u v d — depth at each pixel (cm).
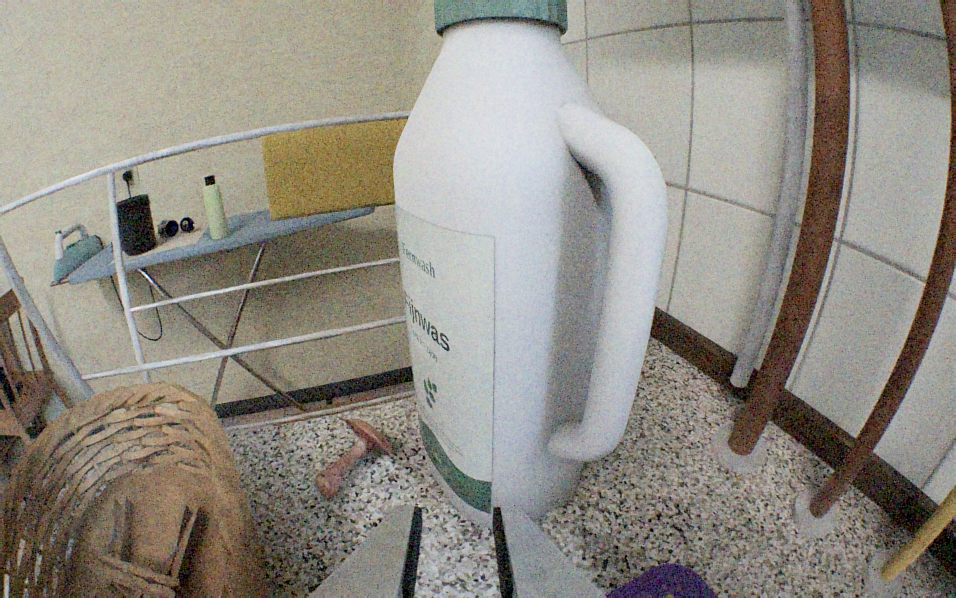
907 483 10.9
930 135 9.2
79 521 13.3
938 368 10.3
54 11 58.3
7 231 78.2
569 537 18.2
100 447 17.3
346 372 161.2
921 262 11.7
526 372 14.1
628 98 34.3
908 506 10.0
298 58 109.8
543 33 12.1
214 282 126.5
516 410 14.8
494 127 11.4
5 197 73.8
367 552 7.5
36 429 94.2
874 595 7.3
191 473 20.2
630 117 34.8
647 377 30.8
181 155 106.1
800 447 20.3
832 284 18.7
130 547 13.6
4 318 64.6
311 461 23.7
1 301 63.7
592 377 13.1
